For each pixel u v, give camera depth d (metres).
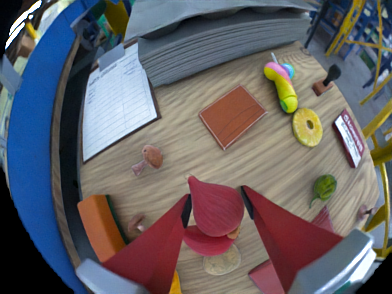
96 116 0.217
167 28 0.150
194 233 0.074
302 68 0.262
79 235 0.161
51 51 0.147
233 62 0.267
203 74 0.254
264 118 0.210
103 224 0.101
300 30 0.241
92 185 0.157
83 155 0.178
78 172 0.236
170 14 0.179
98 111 0.223
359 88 1.276
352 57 1.655
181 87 0.242
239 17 0.188
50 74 0.156
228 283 0.093
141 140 0.199
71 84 0.490
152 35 0.149
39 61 0.100
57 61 0.184
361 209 0.101
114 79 0.261
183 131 0.204
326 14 2.076
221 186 0.088
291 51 0.289
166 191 0.164
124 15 0.661
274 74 0.218
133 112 0.218
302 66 0.265
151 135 0.202
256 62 0.267
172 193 0.163
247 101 0.219
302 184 0.158
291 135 0.195
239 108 0.213
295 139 0.191
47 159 0.113
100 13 0.448
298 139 0.186
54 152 0.137
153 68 0.181
